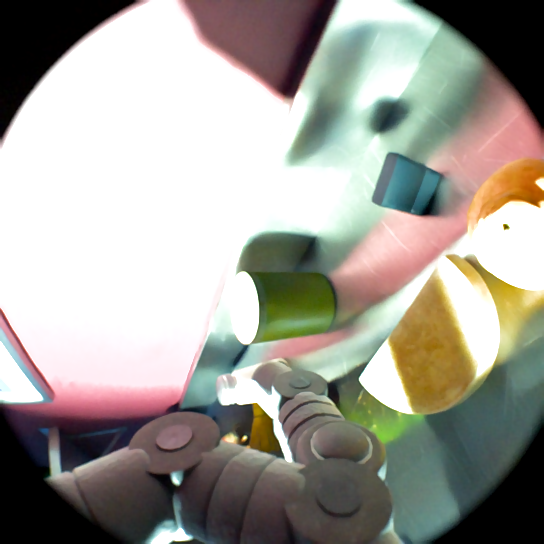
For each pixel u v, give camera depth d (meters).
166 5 0.144
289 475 0.052
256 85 0.208
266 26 0.176
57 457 0.583
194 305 0.416
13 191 0.197
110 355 0.447
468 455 0.177
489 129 0.164
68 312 0.333
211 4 0.153
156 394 0.658
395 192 0.185
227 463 0.056
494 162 0.164
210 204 0.284
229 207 0.295
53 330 0.349
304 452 0.074
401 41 0.188
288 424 0.095
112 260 0.296
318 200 0.299
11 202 0.203
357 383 0.283
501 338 0.164
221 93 0.204
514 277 0.120
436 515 0.191
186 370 0.599
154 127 0.207
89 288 0.315
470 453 0.176
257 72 0.200
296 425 0.092
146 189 0.246
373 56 0.193
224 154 0.246
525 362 0.149
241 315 0.299
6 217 0.210
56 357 0.399
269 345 0.463
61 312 0.328
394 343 0.209
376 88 0.216
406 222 0.230
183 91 0.194
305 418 0.092
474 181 0.178
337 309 0.310
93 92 0.171
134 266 0.314
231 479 0.052
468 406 0.181
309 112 0.217
